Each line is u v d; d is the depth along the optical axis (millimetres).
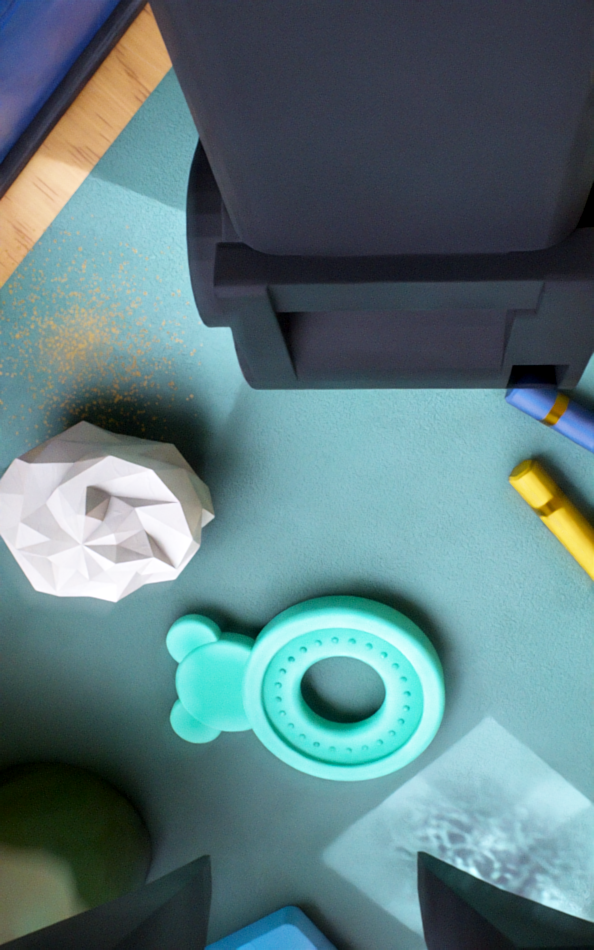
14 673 354
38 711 359
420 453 308
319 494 316
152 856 376
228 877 375
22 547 290
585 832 349
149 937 172
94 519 281
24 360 313
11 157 283
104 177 290
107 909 178
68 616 343
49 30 238
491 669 331
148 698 351
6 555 338
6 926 287
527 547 314
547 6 89
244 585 331
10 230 299
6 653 352
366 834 360
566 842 351
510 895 182
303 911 377
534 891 360
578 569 315
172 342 305
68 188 293
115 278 300
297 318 164
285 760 339
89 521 280
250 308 147
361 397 304
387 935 376
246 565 328
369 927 375
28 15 221
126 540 286
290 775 355
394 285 140
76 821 338
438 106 105
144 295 301
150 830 372
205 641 330
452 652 330
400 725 331
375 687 338
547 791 345
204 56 98
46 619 345
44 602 342
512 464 305
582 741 336
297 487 316
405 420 305
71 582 293
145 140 285
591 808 345
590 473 303
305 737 337
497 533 314
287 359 168
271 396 307
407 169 118
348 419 307
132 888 344
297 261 142
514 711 335
